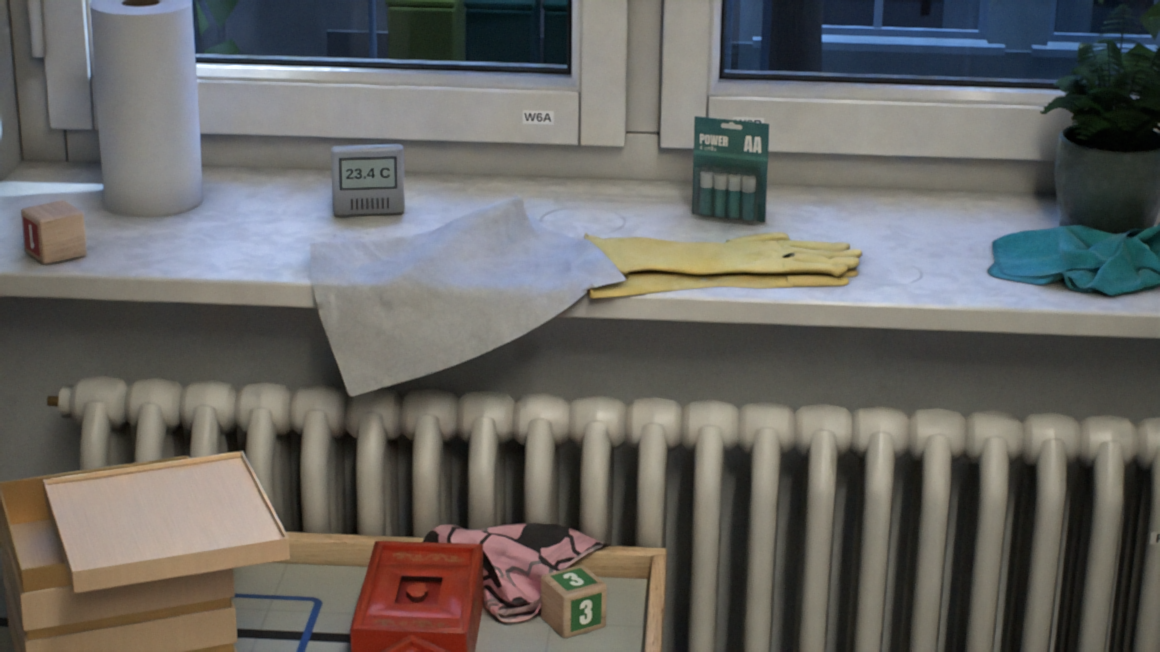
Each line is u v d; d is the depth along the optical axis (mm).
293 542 2268
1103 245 2262
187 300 2204
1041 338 2309
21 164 2542
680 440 2268
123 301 2362
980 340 2314
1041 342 2311
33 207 2242
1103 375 2320
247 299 2200
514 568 2213
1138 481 2314
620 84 2458
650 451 2248
